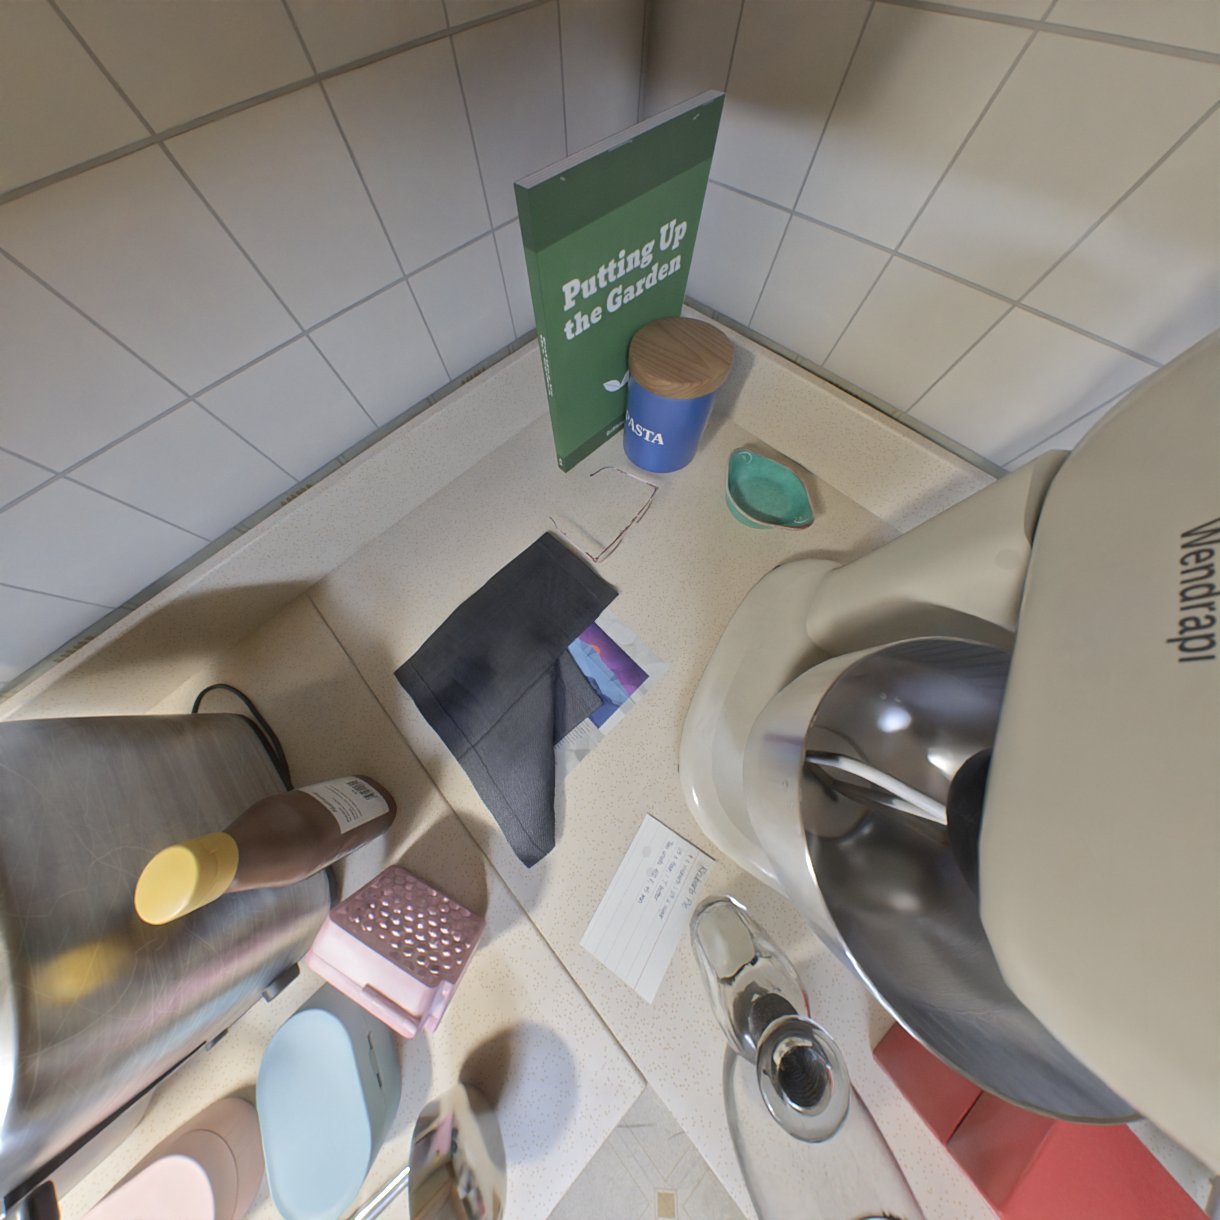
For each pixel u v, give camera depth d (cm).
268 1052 24.5
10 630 27.4
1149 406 13.3
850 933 20.6
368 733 36.3
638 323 36.4
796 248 33.0
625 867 31.0
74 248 18.5
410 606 41.3
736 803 29.4
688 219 31.2
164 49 16.5
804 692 19.9
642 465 46.0
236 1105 26.0
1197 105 16.7
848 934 20.4
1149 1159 17.2
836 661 20.7
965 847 13.2
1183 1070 6.5
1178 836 7.5
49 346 20.1
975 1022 15.9
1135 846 8.0
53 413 21.8
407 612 41.1
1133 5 16.3
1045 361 26.2
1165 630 9.5
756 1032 19.2
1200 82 16.3
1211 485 10.1
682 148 25.9
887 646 18.5
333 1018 25.0
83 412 22.7
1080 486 14.3
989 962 18.4
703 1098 25.4
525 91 27.1
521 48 25.2
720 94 25.1
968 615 21.0
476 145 27.4
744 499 43.2
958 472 33.1
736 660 33.8
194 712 36.3
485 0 22.4
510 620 39.7
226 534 35.0
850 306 33.0
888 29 21.6
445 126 25.4
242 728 34.5
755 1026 19.4
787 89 26.5
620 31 28.4
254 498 34.0
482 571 42.5
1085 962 8.1
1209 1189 22.2
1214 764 7.5
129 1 15.2
